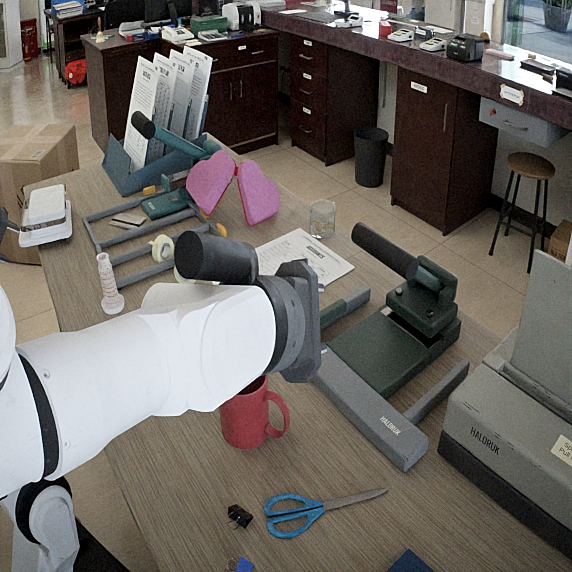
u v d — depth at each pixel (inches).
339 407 30.70
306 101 146.37
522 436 22.85
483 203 122.98
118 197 55.20
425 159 113.19
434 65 104.19
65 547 28.24
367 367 32.67
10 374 8.40
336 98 141.35
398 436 27.56
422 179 115.01
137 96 60.56
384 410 29.37
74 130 107.47
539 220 113.27
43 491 27.09
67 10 197.56
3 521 46.46
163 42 139.03
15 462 7.93
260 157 150.14
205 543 22.30
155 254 43.45
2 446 7.63
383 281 43.33
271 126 155.07
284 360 19.40
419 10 321.67
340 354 33.77
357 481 26.23
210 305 14.06
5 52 251.77
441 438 26.97
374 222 118.72
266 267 44.62
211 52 134.86
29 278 92.54
